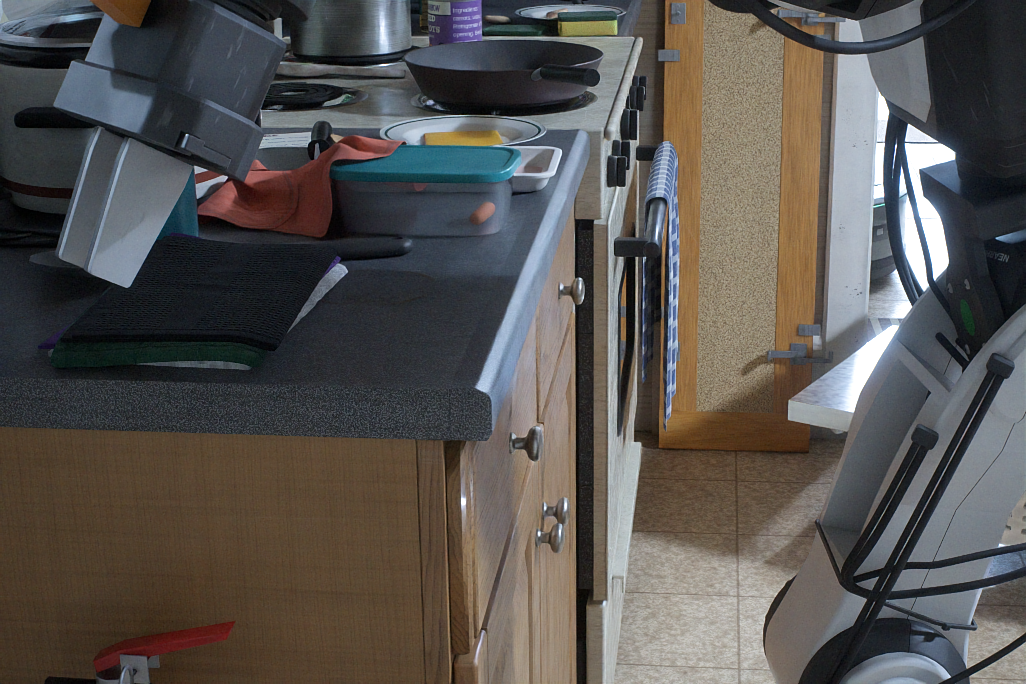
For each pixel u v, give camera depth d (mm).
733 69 3290
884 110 6977
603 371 2128
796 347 3405
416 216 1640
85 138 1586
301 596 1241
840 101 3320
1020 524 2778
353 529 1219
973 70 1175
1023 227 1251
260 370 1219
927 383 1324
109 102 723
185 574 1247
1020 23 1149
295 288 1330
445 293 1393
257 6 736
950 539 1340
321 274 1383
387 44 2533
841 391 3036
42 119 1552
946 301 1394
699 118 3320
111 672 1219
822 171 3387
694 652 2689
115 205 726
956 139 1217
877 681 1327
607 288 2091
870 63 1314
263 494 1219
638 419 3599
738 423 3461
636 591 2895
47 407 1216
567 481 2025
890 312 4364
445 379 1194
